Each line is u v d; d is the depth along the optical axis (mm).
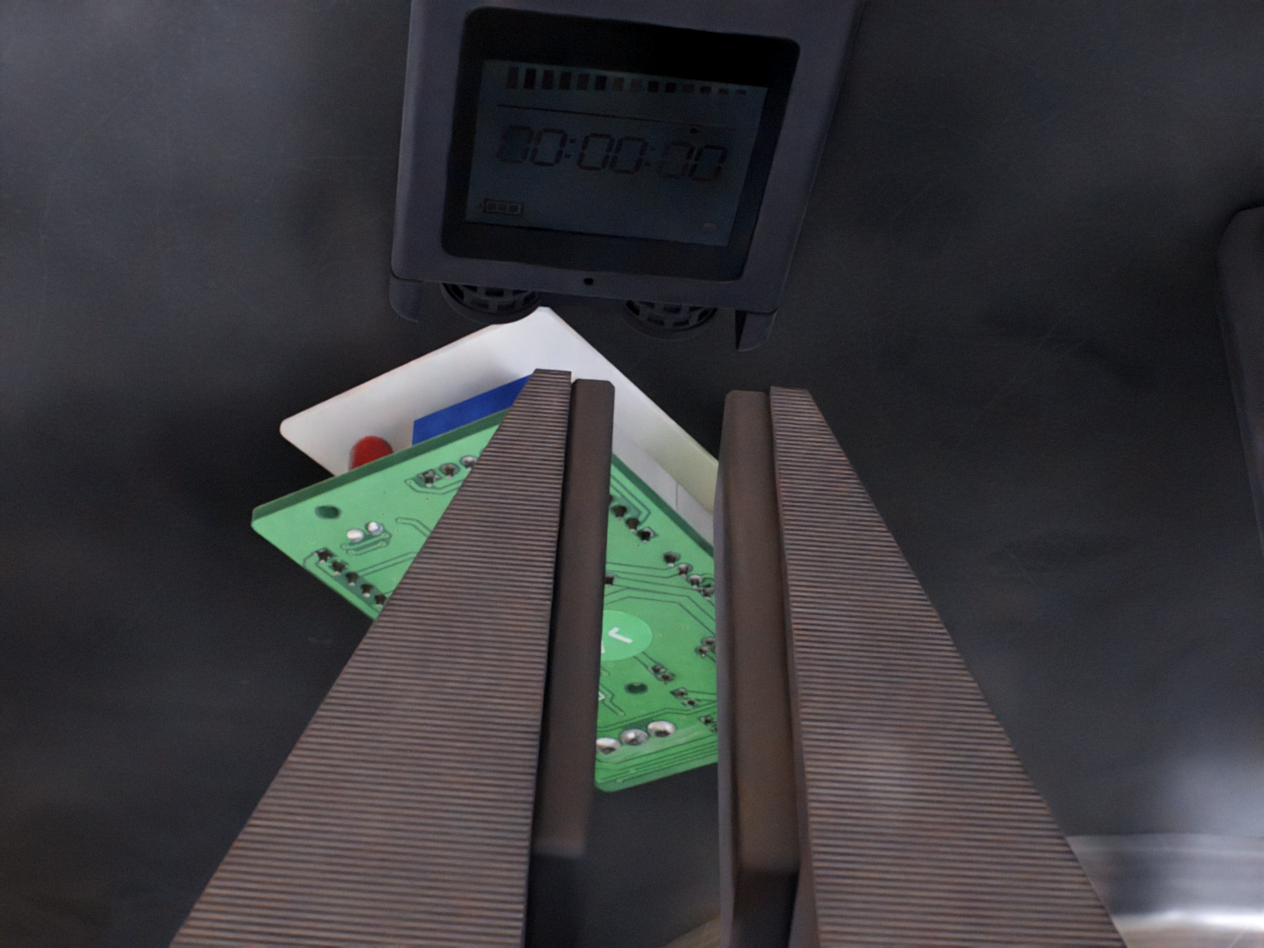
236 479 255
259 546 266
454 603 82
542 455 92
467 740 74
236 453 251
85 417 246
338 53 201
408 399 241
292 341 235
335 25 199
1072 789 315
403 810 70
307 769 72
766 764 77
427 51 184
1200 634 281
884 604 84
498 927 66
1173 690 293
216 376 240
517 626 81
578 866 73
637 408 242
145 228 221
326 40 200
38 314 231
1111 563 268
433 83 187
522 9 180
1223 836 327
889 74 203
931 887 69
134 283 227
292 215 219
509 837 70
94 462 253
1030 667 288
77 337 234
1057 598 274
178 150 212
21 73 203
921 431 247
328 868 67
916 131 209
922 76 203
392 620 80
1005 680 290
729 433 97
